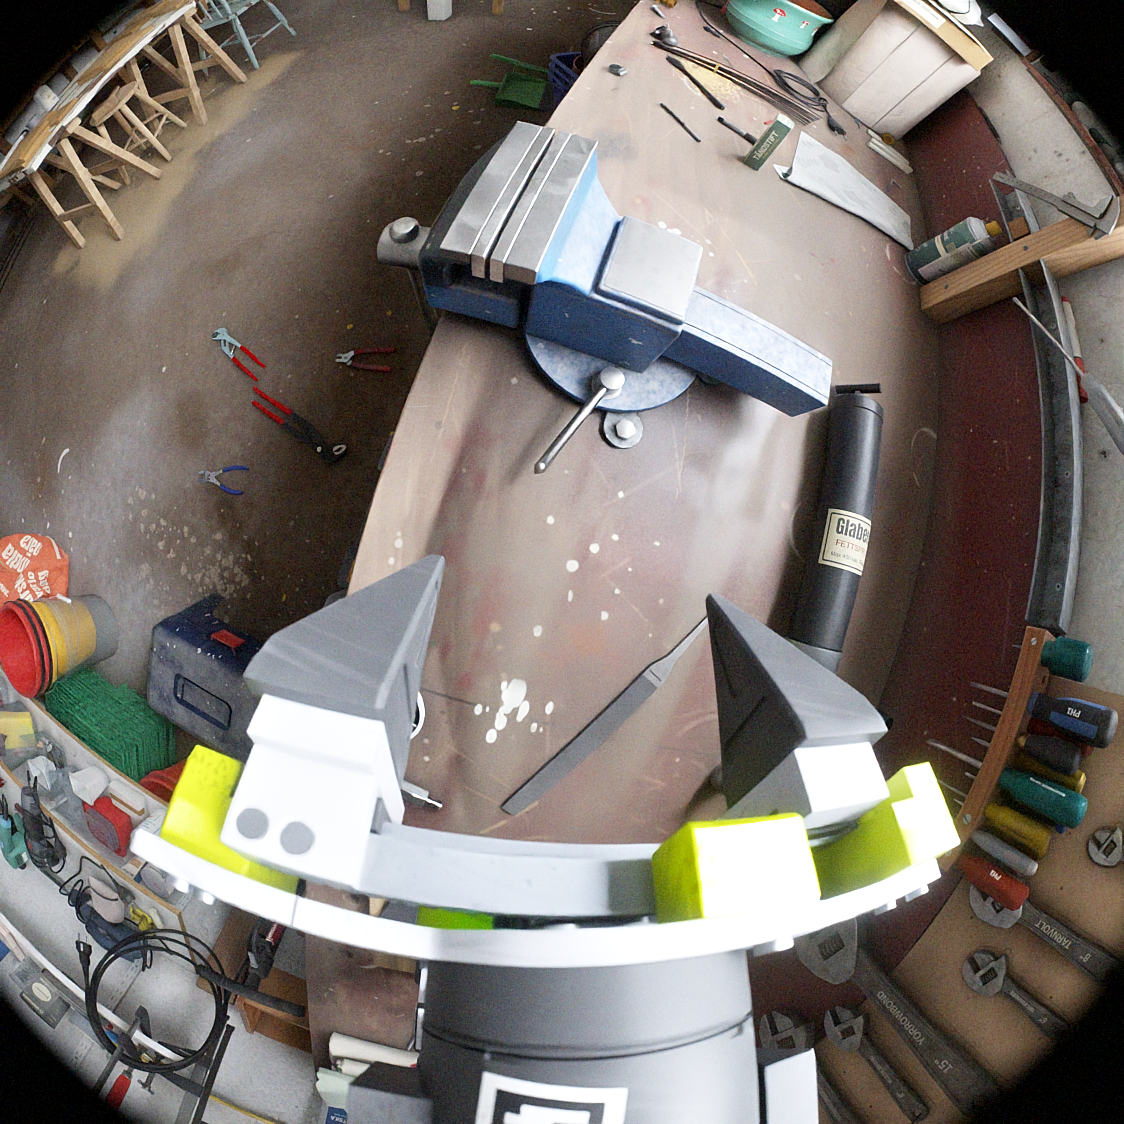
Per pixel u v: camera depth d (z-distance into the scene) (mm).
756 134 363
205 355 1071
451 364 345
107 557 1056
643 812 390
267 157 1013
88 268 910
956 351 378
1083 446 193
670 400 354
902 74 224
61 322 914
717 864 51
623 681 378
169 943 490
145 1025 193
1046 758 163
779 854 52
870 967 226
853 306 389
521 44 1083
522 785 373
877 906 57
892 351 399
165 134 871
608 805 385
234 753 855
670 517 375
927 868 57
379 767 66
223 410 1097
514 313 302
